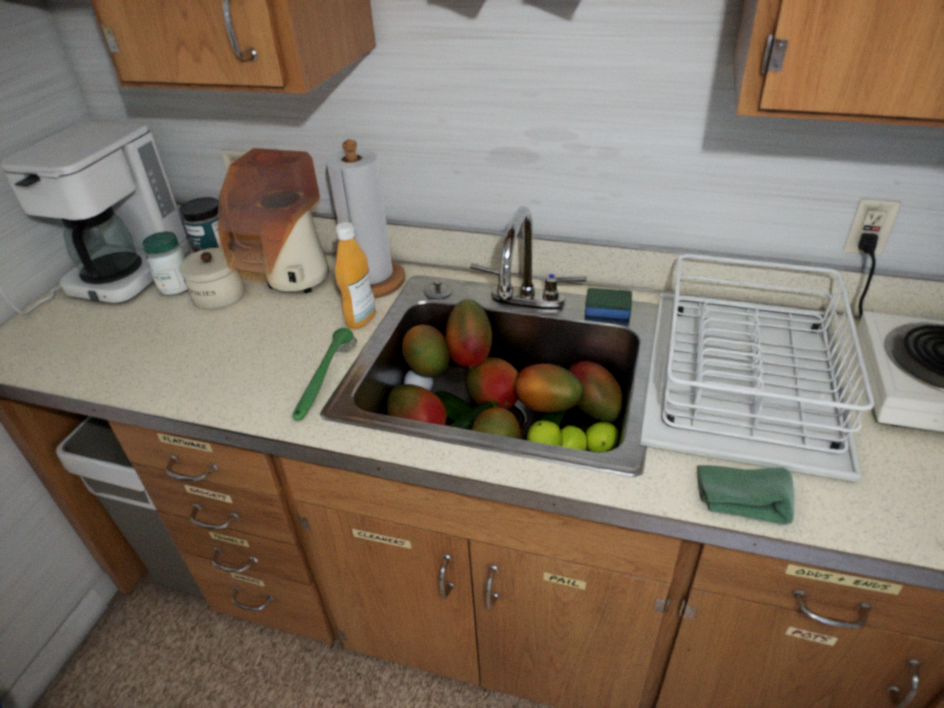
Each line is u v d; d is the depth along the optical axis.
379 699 1.683
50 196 1.361
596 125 1.294
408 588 1.396
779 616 1.097
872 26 0.797
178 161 1.647
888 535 0.942
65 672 1.773
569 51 1.224
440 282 1.478
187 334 1.418
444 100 1.352
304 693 1.704
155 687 1.732
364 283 1.364
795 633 1.112
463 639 1.466
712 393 1.181
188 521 1.502
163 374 1.314
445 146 1.414
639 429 1.129
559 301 1.413
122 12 1.078
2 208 1.451
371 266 1.470
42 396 1.296
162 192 1.571
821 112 0.890
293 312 1.463
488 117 1.347
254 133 1.532
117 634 1.855
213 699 1.701
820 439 1.082
